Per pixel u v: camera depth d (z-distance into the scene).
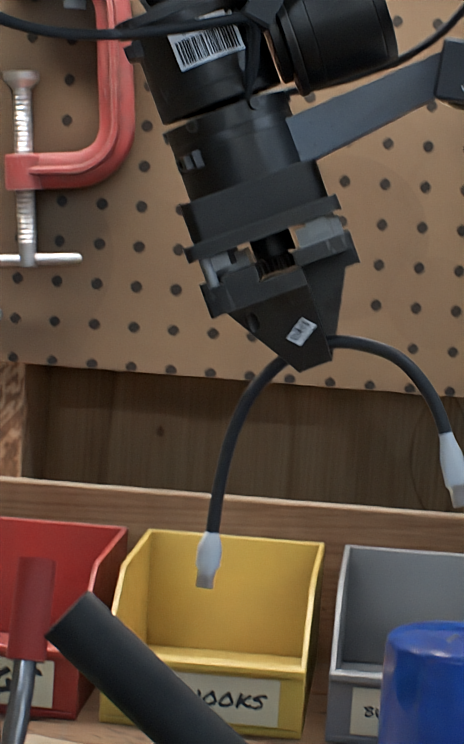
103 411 1.310
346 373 1.206
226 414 1.307
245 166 0.836
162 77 0.841
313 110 0.847
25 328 1.211
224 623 1.202
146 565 1.180
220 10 0.835
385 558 1.195
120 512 1.213
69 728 1.030
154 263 1.205
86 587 1.204
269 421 1.306
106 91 1.179
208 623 1.203
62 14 1.194
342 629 1.148
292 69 0.858
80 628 0.593
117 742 1.012
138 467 1.312
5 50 1.198
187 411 1.308
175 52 0.834
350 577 1.197
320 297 0.872
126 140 1.181
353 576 1.197
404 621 1.198
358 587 1.197
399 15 1.186
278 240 0.858
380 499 1.308
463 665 0.842
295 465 1.308
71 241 1.206
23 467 1.242
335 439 1.306
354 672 1.035
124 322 1.209
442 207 1.195
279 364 0.868
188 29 0.813
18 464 1.228
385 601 1.197
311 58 0.841
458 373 1.203
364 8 0.836
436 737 0.846
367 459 1.306
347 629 1.200
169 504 1.212
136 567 1.133
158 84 0.845
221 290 0.832
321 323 0.873
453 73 0.790
